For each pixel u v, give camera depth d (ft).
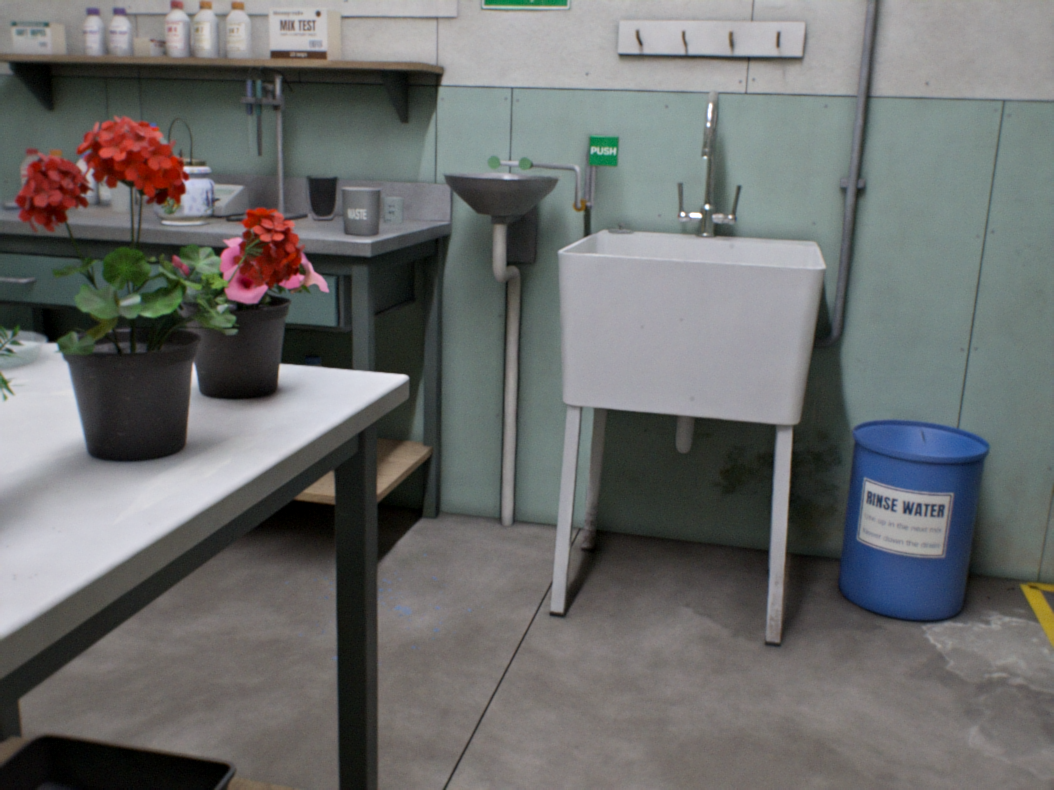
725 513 9.460
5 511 2.534
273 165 9.681
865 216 8.585
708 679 7.169
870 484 8.107
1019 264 8.400
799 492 9.256
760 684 7.127
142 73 9.767
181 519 2.536
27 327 10.720
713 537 9.540
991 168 8.282
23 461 2.904
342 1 9.147
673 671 7.260
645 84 8.743
